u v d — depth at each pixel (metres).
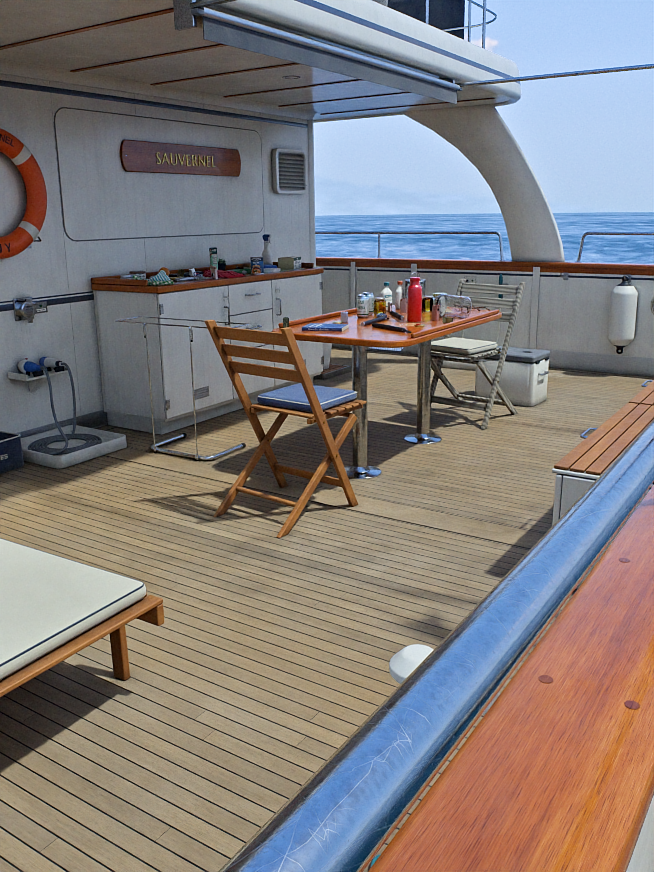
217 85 4.999
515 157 6.193
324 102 5.840
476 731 0.625
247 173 5.836
